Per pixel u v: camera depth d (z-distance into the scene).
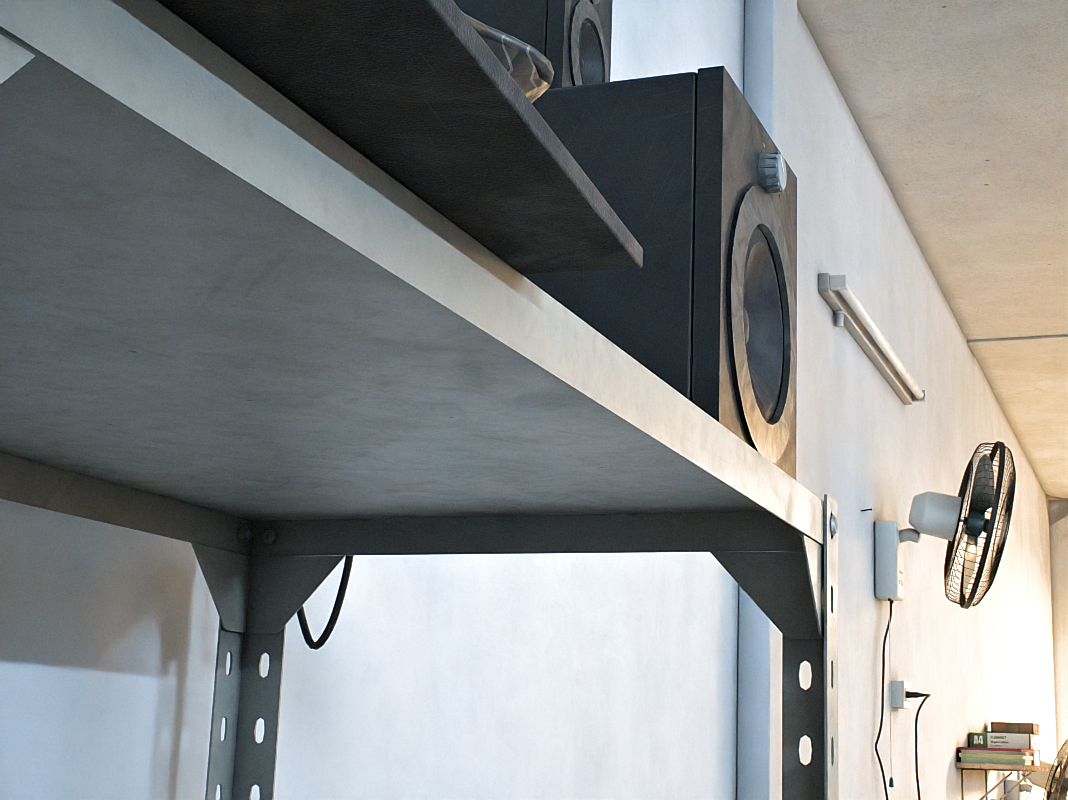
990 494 3.981
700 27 2.818
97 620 1.175
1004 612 7.248
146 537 1.235
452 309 0.536
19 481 1.029
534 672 1.962
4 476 1.016
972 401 6.450
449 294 0.535
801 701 1.100
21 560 1.101
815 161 3.712
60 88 0.437
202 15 0.399
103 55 0.364
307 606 1.458
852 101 4.097
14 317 0.681
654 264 0.949
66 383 0.806
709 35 2.873
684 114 0.962
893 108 4.132
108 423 0.906
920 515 4.152
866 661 4.030
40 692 1.113
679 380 0.928
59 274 0.614
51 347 0.731
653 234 0.953
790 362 1.076
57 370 0.778
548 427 0.871
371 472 1.037
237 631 1.255
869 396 4.243
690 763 2.562
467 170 0.495
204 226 0.550
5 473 1.017
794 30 3.266
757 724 2.821
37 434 0.948
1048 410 7.546
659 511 1.157
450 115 0.454
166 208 0.533
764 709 2.822
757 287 1.046
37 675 1.111
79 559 1.159
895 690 4.337
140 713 1.218
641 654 2.355
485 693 1.822
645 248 0.953
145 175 0.502
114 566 1.197
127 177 0.504
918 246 5.218
